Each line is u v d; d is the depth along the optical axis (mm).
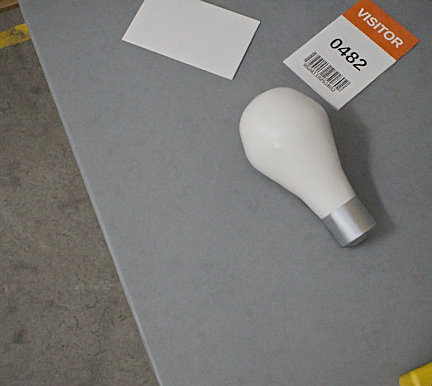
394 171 437
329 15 484
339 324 398
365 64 466
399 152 442
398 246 417
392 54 469
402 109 455
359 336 395
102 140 445
